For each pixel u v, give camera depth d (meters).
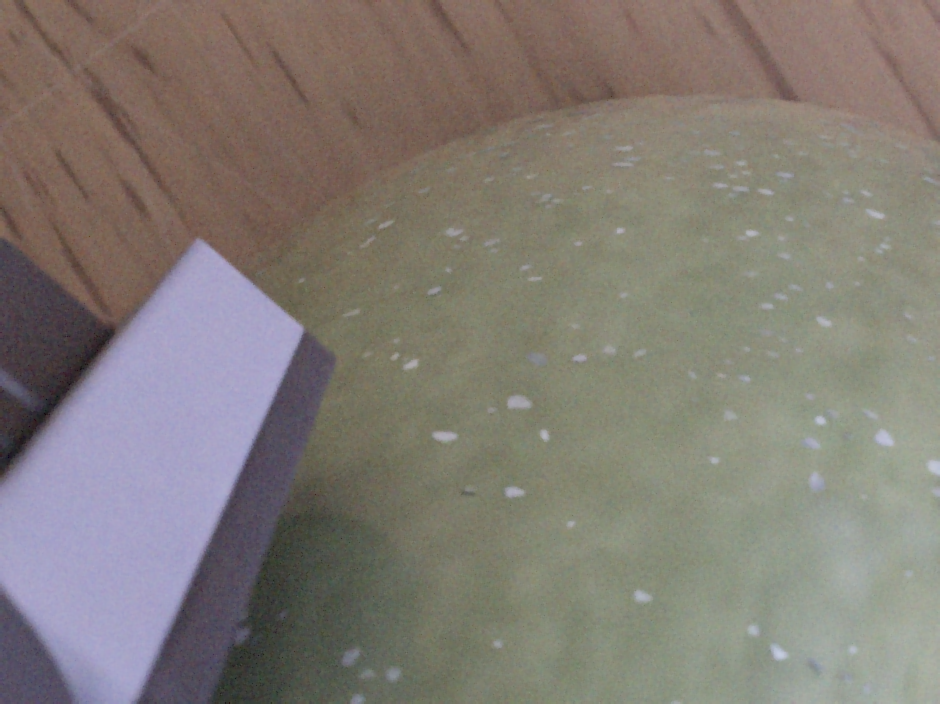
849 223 0.103
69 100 0.195
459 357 0.088
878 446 0.083
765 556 0.075
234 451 0.062
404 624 0.073
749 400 0.084
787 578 0.075
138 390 0.061
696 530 0.076
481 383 0.086
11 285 0.072
